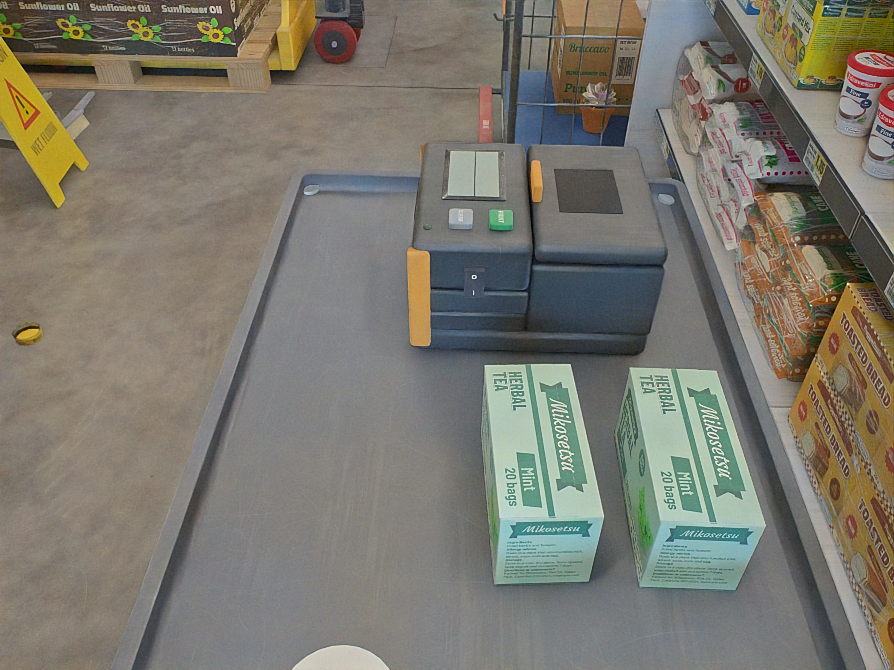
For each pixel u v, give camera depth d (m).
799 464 1.065
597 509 0.462
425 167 0.678
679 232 0.814
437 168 0.676
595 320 0.635
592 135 2.419
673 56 1.821
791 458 1.073
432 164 0.681
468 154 0.692
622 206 0.633
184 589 0.501
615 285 0.610
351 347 0.676
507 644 0.476
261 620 0.486
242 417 0.613
